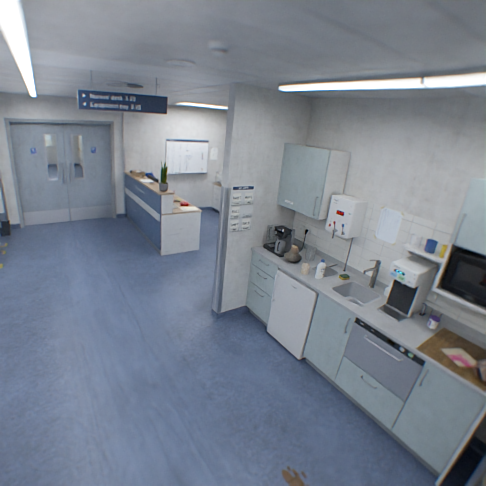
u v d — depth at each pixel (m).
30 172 5.608
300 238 3.600
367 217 2.787
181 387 2.591
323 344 2.699
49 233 5.648
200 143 7.203
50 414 2.180
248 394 2.580
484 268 1.692
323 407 2.485
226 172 2.965
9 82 3.377
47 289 3.826
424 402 1.923
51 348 2.845
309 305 2.762
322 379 2.797
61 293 3.777
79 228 6.034
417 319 2.282
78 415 2.205
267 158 3.109
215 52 1.387
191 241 5.378
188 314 3.645
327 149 2.766
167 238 5.098
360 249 2.902
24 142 5.365
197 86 3.085
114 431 2.119
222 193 3.079
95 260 4.757
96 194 6.482
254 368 2.888
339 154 2.754
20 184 5.586
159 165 6.882
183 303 3.858
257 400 2.523
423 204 2.319
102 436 2.070
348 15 0.896
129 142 6.325
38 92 4.566
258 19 1.015
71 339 3.004
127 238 5.744
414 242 2.223
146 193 5.346
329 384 2.740
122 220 6.716
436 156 2.177
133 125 6.233
